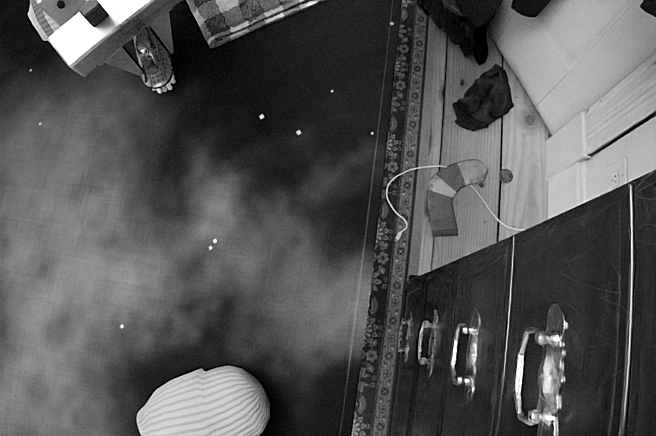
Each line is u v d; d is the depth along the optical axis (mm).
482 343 482
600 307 267
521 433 346
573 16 990
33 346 366
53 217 392
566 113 1172
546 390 316
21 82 422
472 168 1250
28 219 391
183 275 384
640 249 235
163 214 395
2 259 382
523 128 1297
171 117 415
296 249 391
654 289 215
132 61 387
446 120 1296
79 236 389
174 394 318
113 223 392
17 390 357
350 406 364
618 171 920
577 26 994
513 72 1337
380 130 416
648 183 235
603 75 975
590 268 286
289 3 435
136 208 396
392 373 1138
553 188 1225
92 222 392
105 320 373
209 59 429
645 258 227
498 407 410
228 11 424
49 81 422
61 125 412
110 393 360
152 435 308
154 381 364
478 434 444
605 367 248
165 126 413
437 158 1270
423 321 744
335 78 427
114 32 239
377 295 1179
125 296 379
